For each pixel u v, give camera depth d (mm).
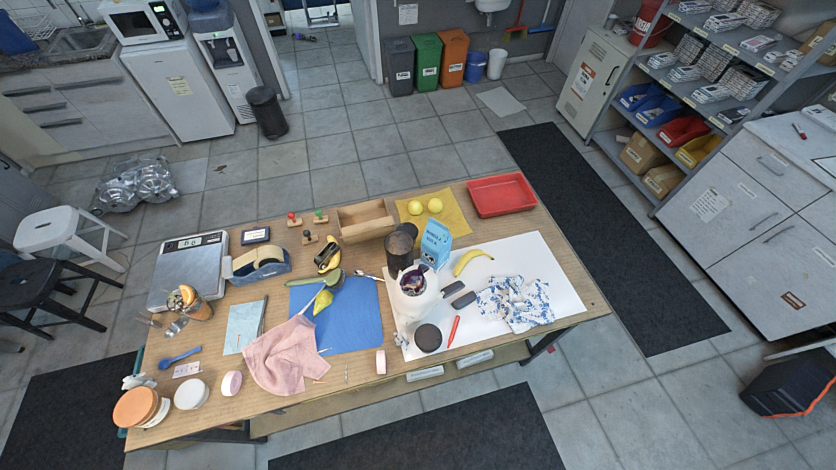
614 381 1816
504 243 1293
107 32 2484
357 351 1059
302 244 1306
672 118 2373
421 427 1699
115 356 1934
